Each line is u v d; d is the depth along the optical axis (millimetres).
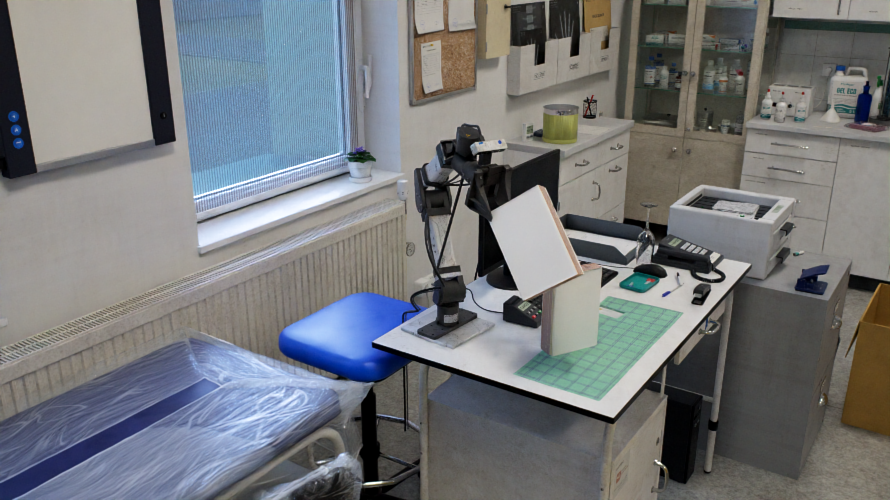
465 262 4186
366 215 3244
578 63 4662
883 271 4600
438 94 3678
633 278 2742
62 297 2337
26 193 2191
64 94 2192
